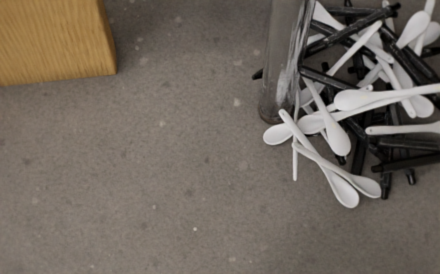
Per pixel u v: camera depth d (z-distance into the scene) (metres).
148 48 1.105
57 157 1.064
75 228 1.038
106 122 1.077
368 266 1.024
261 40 1.108
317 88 1.067
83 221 1.040
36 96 1.087
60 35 0.972
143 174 1.057
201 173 1.057
